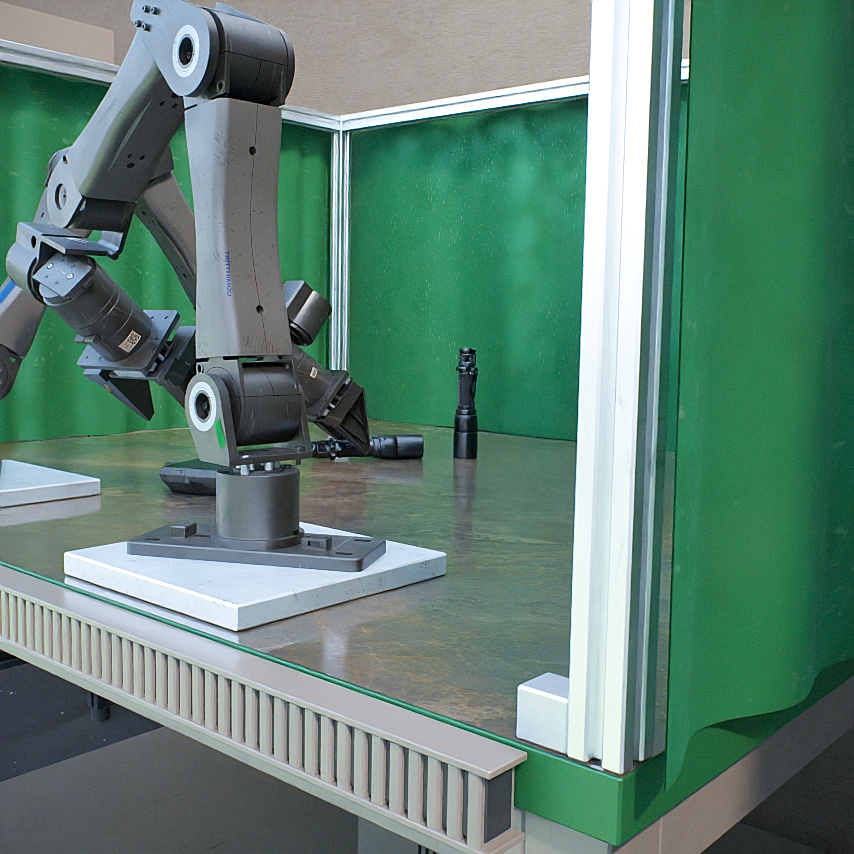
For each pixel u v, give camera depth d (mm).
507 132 1780
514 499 1157
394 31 1995
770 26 488
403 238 1951
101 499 1110
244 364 784
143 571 733
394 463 1424
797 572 537
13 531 941
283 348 792
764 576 525
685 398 433
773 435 518
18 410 1598
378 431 1819
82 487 1119
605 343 453
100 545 891
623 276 440
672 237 453
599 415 454
